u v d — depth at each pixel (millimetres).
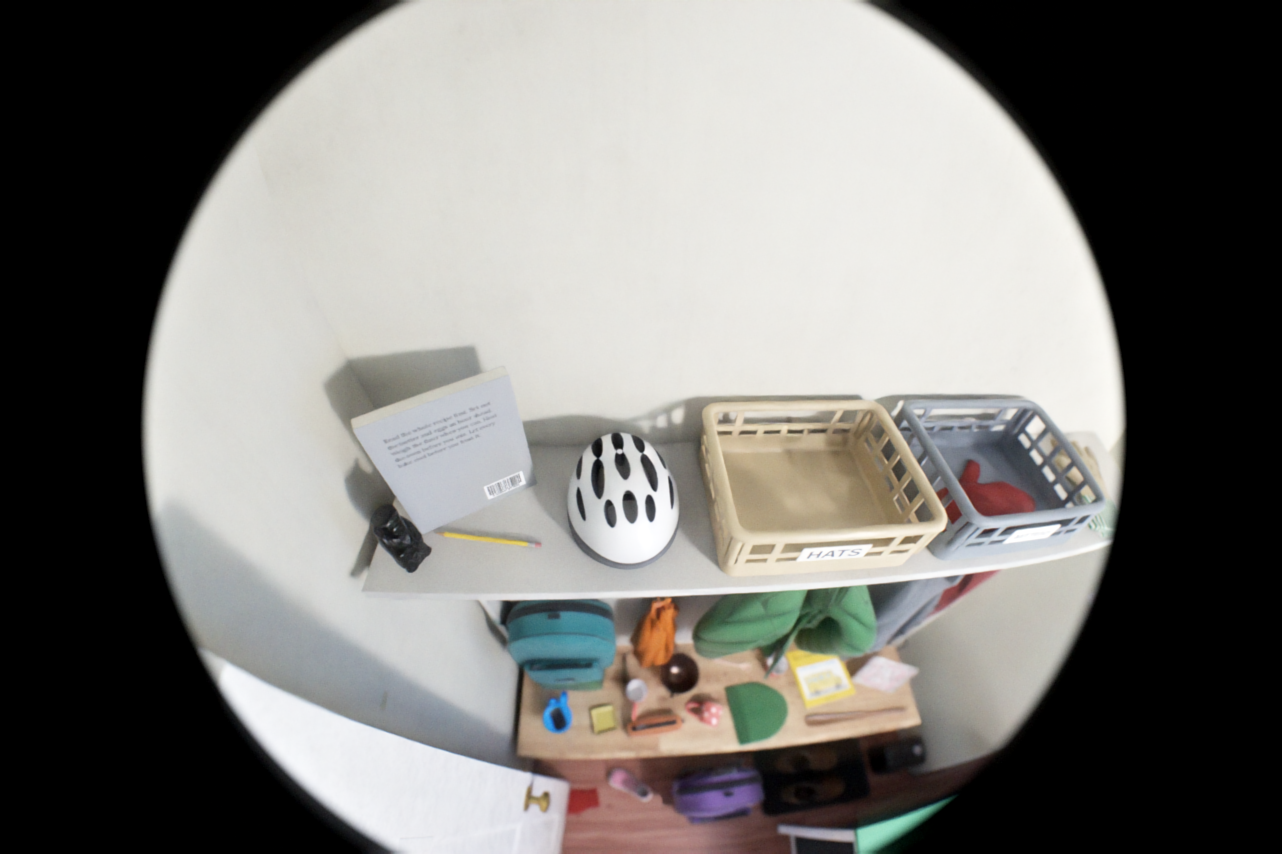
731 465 762
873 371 695
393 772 390
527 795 932
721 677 1590
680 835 1534
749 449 784
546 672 1188
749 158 458
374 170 445
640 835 1535
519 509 697
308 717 278
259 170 419
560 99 409
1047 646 1061
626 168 463
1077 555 1000
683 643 1682
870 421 727
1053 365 692
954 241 528
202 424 371
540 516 688
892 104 410
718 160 459
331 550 581
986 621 1351
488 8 341
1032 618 1147
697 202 494
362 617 645
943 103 403
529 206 489
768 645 1278
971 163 451
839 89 403
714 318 612
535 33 363
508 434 624
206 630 345
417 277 546
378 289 555
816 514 691
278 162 421
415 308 580
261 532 449
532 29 360
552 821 1340
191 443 355
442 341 622
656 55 383
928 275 566
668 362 667
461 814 559
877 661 1448
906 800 1558
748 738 1430
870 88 400
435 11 335
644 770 1713
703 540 661
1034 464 720
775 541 529
